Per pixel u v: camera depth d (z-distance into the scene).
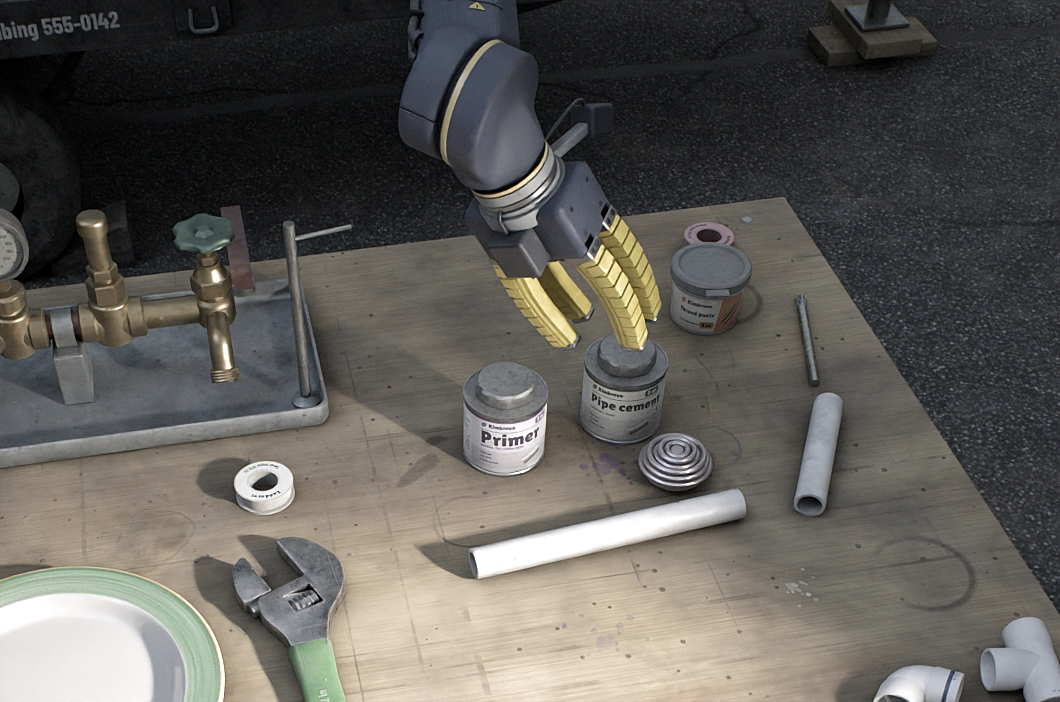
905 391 1.341
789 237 1.517
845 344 1.391
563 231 1.022
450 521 1.237
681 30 3.645
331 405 1.347
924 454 1.281
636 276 1.087
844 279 2.900
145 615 1.146
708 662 1.123
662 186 3.152
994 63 3.489
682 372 1.368
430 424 1.325
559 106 3.400
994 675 1.102
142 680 1.115
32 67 3.596
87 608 1.162
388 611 1.168
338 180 3.201
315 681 1.102
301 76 3.530
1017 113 3.326
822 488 1.220
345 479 1.277
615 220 1.057
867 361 1.372
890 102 3.374
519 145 0.983
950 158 3.201
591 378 1.266
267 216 3.109
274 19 2.601
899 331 2.780
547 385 1.360
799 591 1.172
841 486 1.255
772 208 1.555
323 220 3.093
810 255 1.494
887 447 1.288
